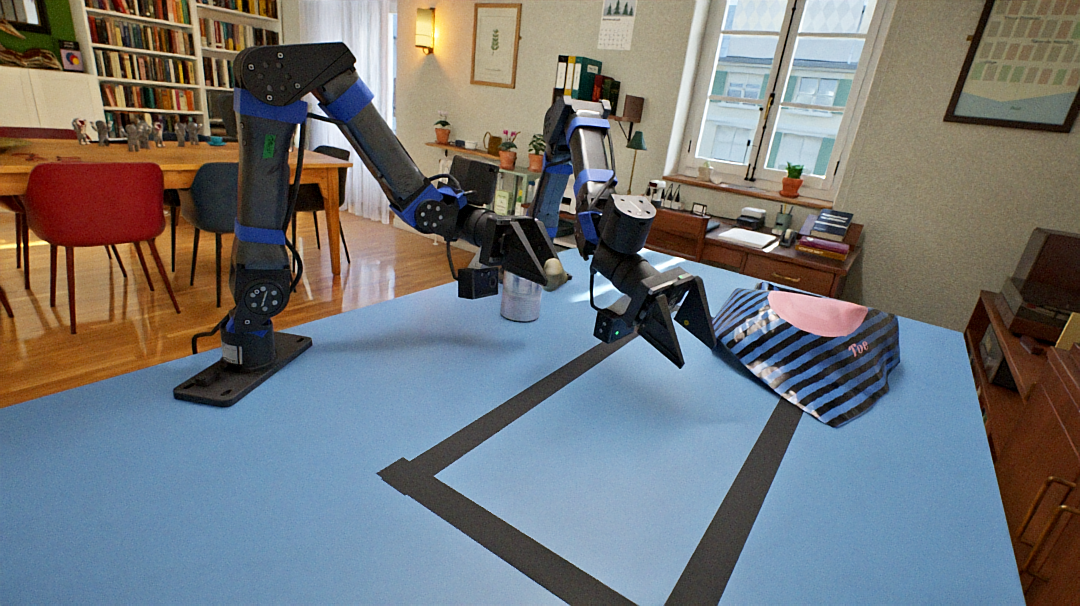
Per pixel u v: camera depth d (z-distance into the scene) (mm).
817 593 465
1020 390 1439
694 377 832
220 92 5198
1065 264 2104
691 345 950
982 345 2177
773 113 3077
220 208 2711
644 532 509
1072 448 949
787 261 2352
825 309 868
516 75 3799
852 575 489
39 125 4005
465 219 791
